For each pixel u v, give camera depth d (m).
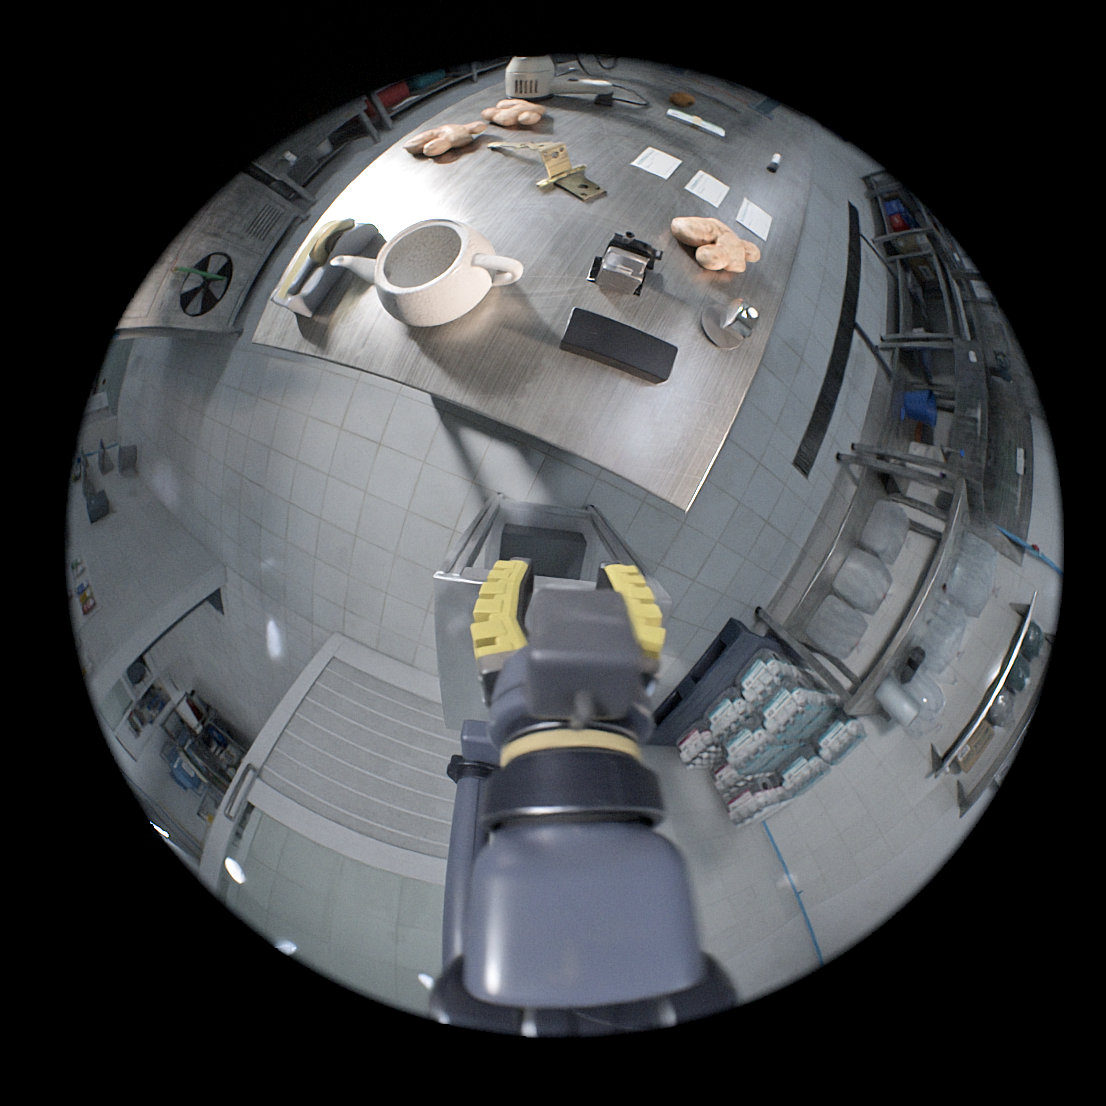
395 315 0.217
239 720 1.617
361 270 0.178
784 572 1.377
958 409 0.414
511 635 0.108
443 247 0.213
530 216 0.215
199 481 0.883
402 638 1.317
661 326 0.281
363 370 0.269
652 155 0.158
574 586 0.498
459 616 0.469
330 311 0.229
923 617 0.593
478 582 0.452
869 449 1.023
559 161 0.155
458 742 1.116
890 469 0.821
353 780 0.703
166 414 0.627
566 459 1.104
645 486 0.347
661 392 0.310
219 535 1.017
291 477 0.998
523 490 1.130
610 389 0.306
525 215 0.214
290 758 0.604
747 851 0.891
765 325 0.279
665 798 1.236
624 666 0.054
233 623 1.217
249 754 0.480
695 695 1.436
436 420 1.009
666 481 0.347
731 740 1.219
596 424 0.319
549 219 0.219
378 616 1.266
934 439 0.847
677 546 1.263
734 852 0.891
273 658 1.327
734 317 0.232
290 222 0.428
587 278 0.254
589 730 0.065
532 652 0.055
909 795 0.373
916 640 0.644
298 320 0.222
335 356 0.255
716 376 0.305
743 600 1.405
